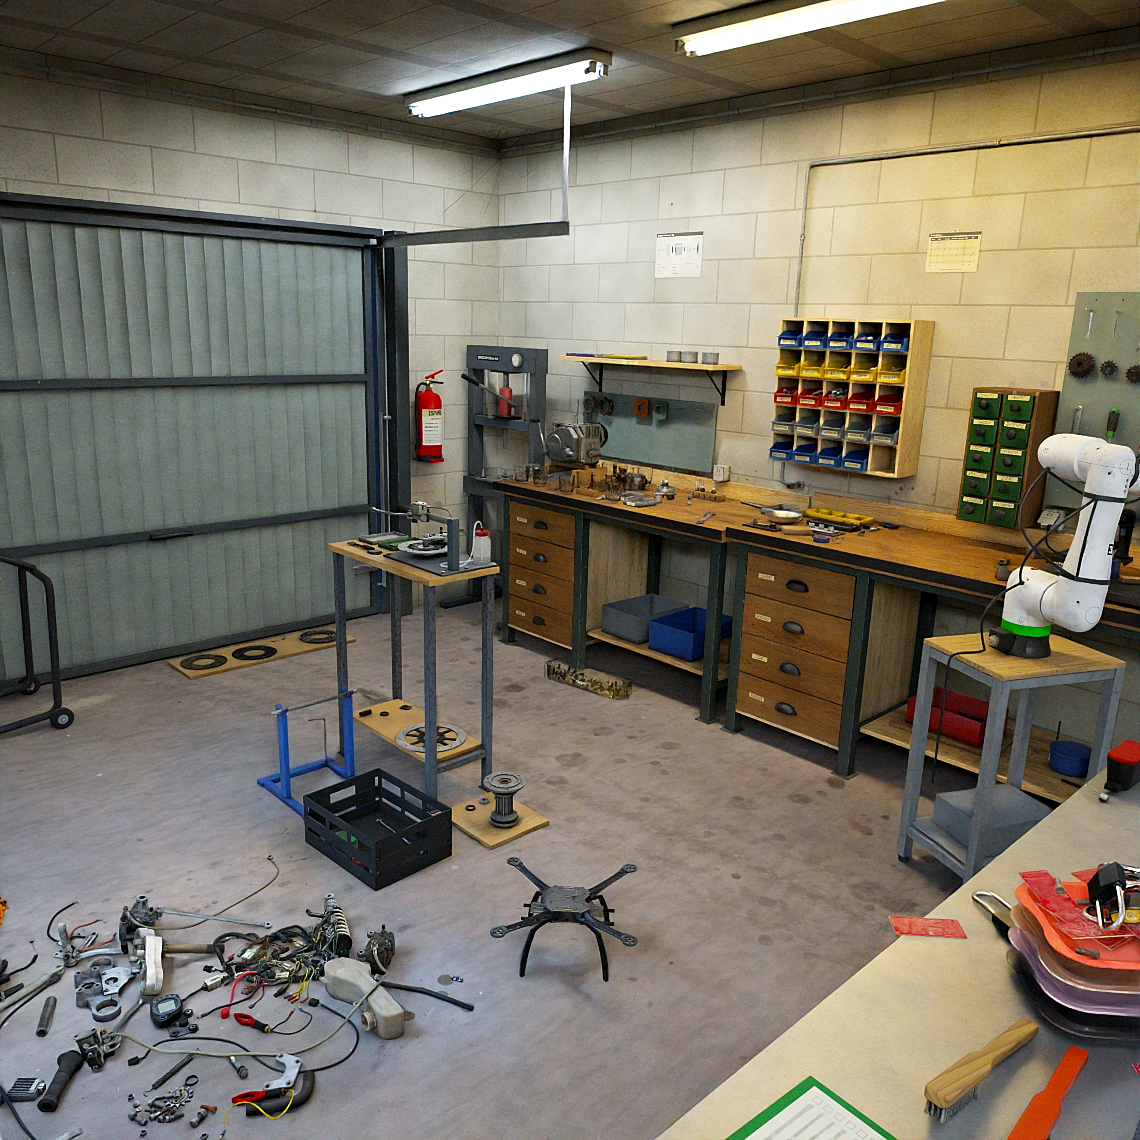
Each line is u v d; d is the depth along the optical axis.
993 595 3.161
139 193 4.261
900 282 3.903
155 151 4.271
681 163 4.607
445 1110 2.113
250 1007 2.404
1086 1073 1.117
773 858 3.156
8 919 2.728
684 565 4.986
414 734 3.583
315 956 2.609
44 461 4.268
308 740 3.934
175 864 3.024
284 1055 2.232
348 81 4.233
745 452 4.594
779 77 3.959
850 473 4.202
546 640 5.251
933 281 3.804
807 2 2.937
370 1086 2.173
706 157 4.497
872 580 3.556
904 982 1.266
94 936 2.648
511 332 5.696
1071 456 2.651
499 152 5.511
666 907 2.874
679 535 4.182
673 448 4.880
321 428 5.171
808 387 4.162
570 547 4.702
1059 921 1.225
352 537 5.438
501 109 4.710
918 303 3.862
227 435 4.820
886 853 3.205
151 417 4.548
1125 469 2.543
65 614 4.460
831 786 3.665
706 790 3.606
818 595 3.705
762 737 4.086
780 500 4.467
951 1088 1.034
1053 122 3.401
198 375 4.660
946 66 3.640
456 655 4.977
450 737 3.575
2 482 4.171
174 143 4.319
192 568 4.835
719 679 4.217
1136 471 2.784
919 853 3.211
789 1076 1.101
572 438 4.805
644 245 4.852
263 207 4.655
